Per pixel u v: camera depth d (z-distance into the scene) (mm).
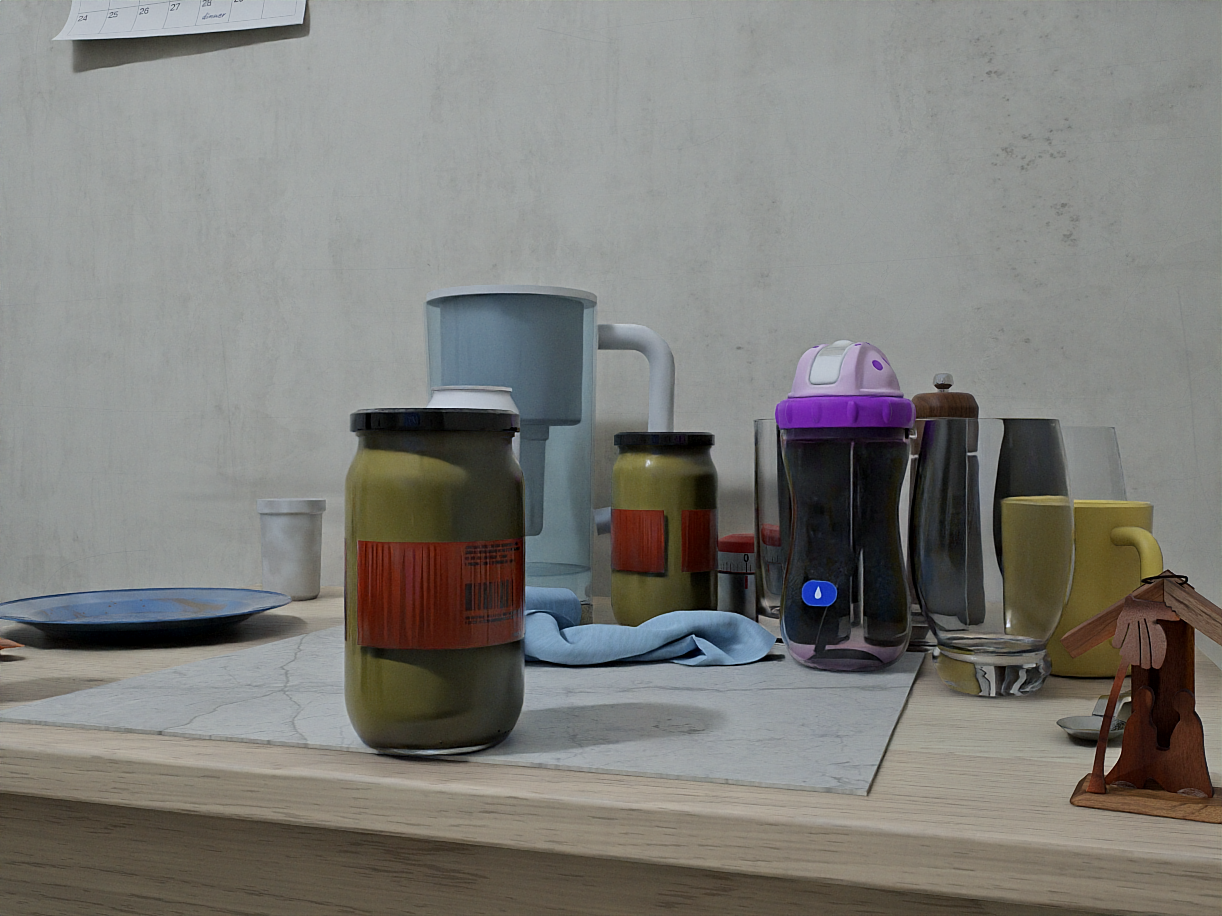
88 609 893
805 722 547
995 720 560
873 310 1010
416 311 1142
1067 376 962
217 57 1212
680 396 1062
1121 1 950
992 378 980
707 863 419
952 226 990
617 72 1080
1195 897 371
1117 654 662
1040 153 969
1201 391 932
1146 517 669
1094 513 659
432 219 1137
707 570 829
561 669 684
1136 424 947
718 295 1051
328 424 1172
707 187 1054
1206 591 931
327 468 1172
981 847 391
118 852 539
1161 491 941
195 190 1220
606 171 1083
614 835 430
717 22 1052
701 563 825
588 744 505
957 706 592
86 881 545
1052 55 966
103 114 1255
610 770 465
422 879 492
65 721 549
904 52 1002
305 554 1028
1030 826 399
